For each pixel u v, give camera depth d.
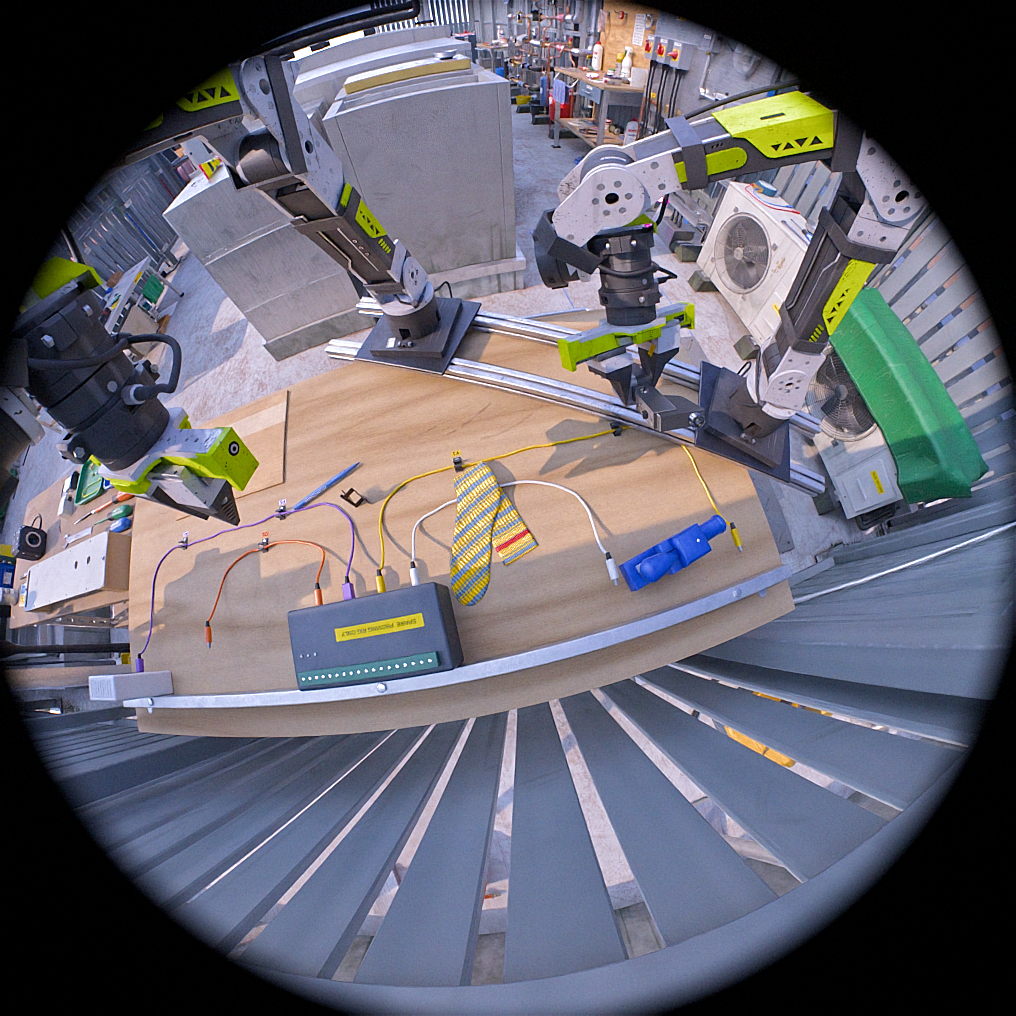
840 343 0.937
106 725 0.888
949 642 0.179
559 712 1.112
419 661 0.364
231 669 0.445
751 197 1.045
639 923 0.736
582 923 0.161
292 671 0.444
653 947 0.613
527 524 0.493
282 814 0.379
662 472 0.505
